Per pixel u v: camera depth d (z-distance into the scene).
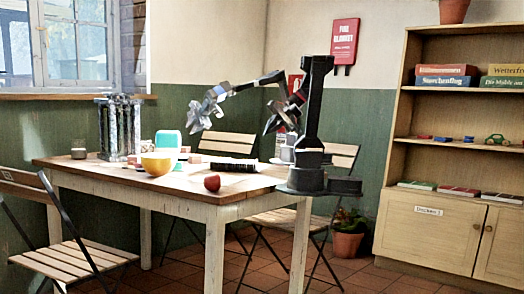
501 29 2.405
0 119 2.196
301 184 1.603
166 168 1.819
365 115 3.161
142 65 2.824
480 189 2.786
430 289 2.749
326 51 3.239
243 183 1.775
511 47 2.515
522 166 2.613
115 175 1.890
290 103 1.800
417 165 3.000
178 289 2.689
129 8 2.782
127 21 2.828
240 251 3.345
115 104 2.144
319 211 3.569
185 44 2.944
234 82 3.382
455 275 2.776
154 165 1.798
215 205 1.608
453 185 2.883
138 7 2.731
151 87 2.823
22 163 2.331
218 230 1.641
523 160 2.603
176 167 2.009
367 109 3.142
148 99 2.829
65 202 2.572
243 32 3.323
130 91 2.946
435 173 2.938
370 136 3.172
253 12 3.351
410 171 3.039
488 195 2.590
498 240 2.516
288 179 1.642
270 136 3.705
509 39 2.513
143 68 2.824
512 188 2.671
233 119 3.471
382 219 2.927
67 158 2.326
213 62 3.170
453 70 2.524
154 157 1.788
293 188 1.626
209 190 1.613
